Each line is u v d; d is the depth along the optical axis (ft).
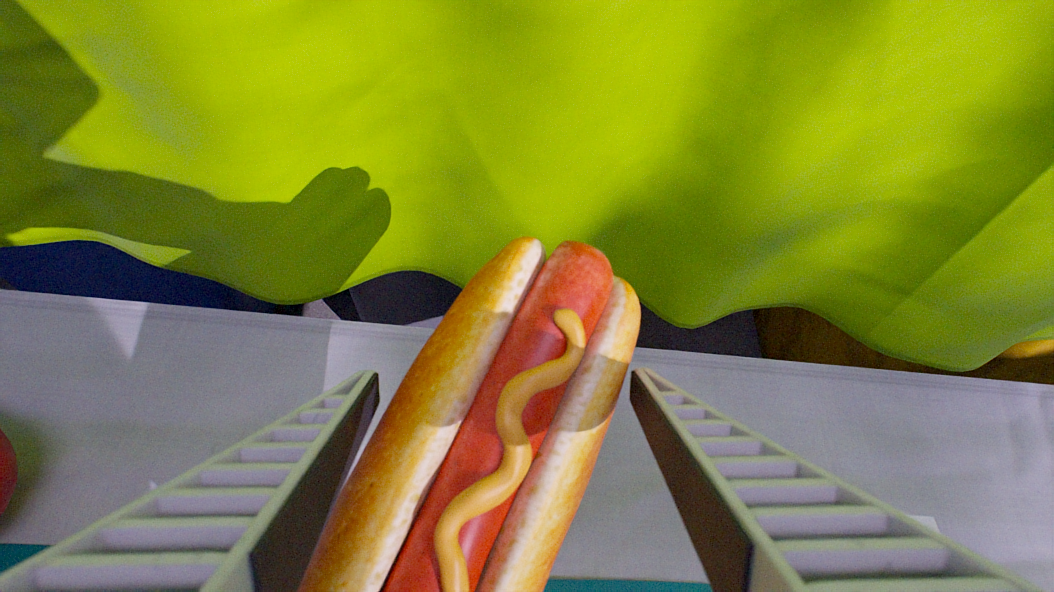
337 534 0.441
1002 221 0.751
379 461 0.446
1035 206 0.719
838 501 0.311
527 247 0.466
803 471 0.332
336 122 0.699
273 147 0.681
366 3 0.601
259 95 0.625
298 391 0.832
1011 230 0.752
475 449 0.434
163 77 0.603
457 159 0.754
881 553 0.256
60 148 0.748
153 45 0.573
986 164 0.722
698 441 0.363
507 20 0.577
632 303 0.479
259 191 0.725
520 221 0.792
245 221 0.765
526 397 0.422
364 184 0.797
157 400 0.801
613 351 0.467
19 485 0.718
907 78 0.625
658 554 0.756
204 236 0.829
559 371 0.428
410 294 2.764
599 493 0.794
